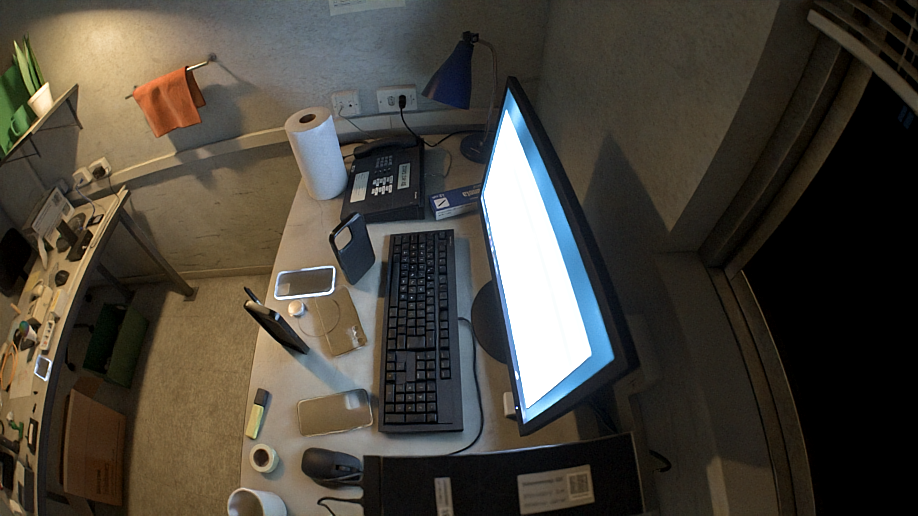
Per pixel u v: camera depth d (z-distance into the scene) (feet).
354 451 1.858
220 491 3.391
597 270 1.031
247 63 2.647
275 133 3.331
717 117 1.032
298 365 2.153
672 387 1.460
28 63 0.969
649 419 1.650
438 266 2.559
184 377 4.285
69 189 3.026
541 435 1.944
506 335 1.911
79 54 1.642
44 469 1.235
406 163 3.065
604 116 1.998
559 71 2.647
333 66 2.894
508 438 1.936
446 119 3.499
